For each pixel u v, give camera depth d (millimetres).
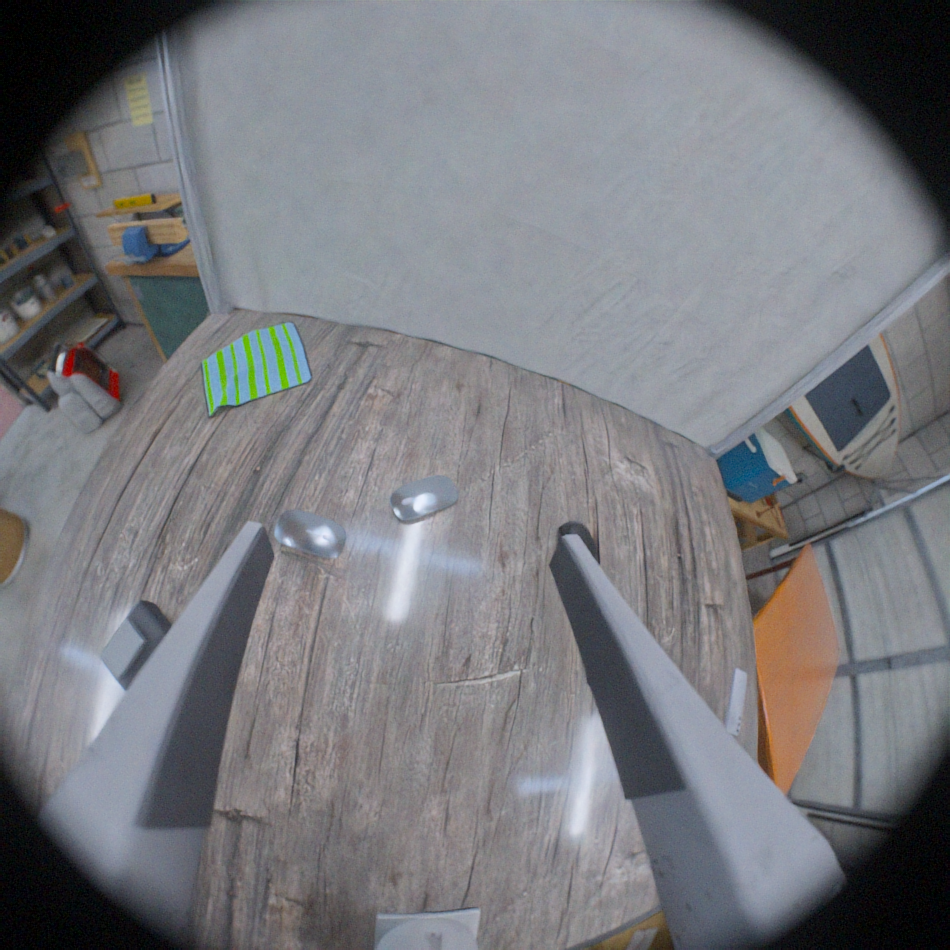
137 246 400
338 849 204
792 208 226
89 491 287
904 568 828
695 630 523
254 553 51
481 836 259
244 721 260
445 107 243
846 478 1468
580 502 582
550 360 696
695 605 554
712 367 604
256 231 403
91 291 946
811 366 481
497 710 367
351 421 518
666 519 642
